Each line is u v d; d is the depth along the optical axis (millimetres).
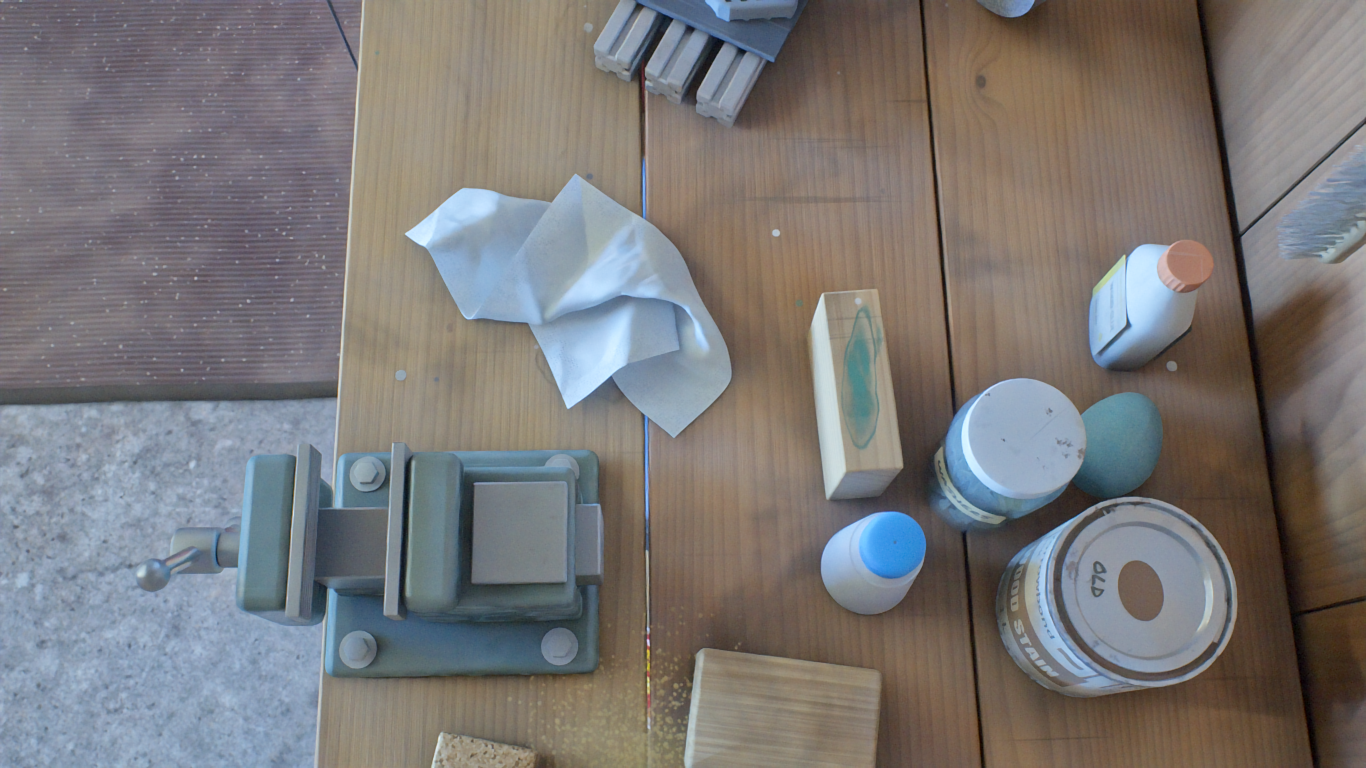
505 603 745
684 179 942
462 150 947
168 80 1993
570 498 762
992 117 961
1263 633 852
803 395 896
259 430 1838
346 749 823
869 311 820
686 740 818
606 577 857
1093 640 728
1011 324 913
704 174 944
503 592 744
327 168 1953
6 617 1757
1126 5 990
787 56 973
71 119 1971
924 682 840
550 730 828
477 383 895
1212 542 746
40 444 1828
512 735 827
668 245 911
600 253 909
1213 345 911
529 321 898
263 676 1739
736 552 863
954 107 962
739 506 872
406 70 965
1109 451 828
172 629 1756
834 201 939
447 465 739
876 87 966
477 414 888
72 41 2010
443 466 739
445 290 915
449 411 889
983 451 756
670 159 947
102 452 1826
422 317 908
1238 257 941
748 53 938
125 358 1861
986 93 966
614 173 943
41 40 2010
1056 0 991
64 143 1959
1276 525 875
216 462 1824
